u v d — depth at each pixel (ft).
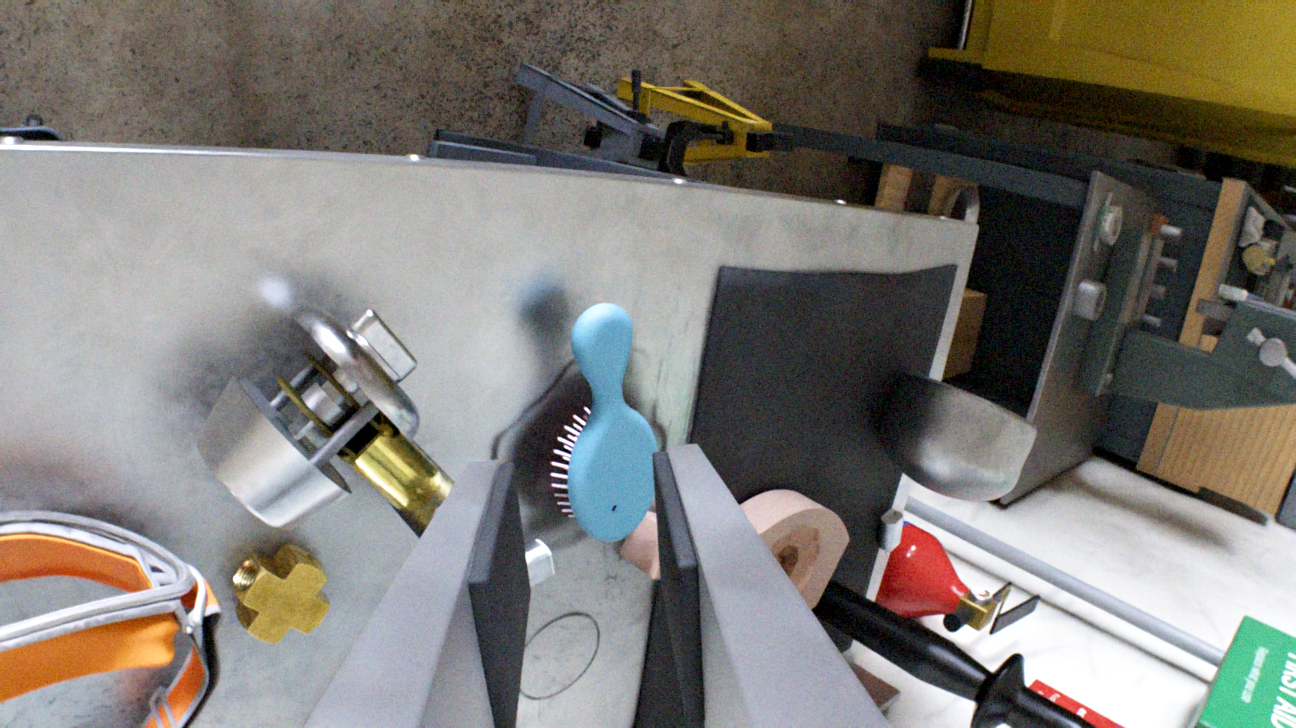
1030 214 5.600
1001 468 1.778
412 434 0.908
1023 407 5.561
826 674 0.179
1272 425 4.439
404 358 0.940
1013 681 1.720
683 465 0.325
